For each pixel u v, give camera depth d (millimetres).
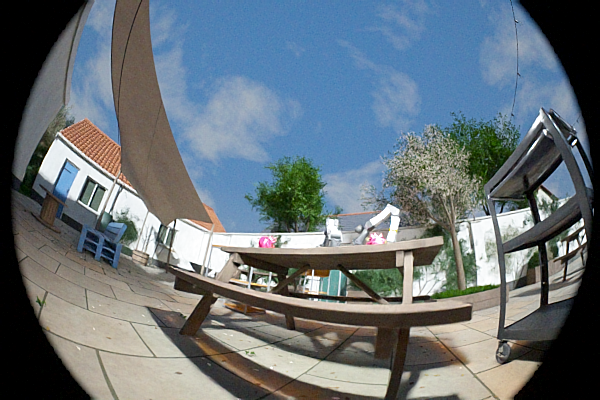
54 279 324
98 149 4623
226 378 525
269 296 669
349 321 404
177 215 5330
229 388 449
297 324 2134
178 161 2718
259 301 569
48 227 948
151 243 6143
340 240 1159
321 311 455
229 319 1729
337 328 2037
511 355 260
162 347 577
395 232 1338
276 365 793
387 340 341
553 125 199
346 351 1127
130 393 149
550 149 278
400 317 346
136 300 1094
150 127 2176
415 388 430
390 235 1348
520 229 2915
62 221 2587
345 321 409
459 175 3907
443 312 294
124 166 3141
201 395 337
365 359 928
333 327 2096
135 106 1852
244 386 496
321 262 1296
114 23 674
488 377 233
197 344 807
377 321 370
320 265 1455
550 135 233
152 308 1114
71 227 2912
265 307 547
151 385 254
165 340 672
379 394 455
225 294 661
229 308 2418
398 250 817
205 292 1082
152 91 1591
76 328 212
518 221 3093
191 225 8152
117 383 149
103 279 1066
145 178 3391
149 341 564
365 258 1035
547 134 244
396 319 348
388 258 1004
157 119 1987
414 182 4091
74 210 3144
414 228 4868
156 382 287
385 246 855
